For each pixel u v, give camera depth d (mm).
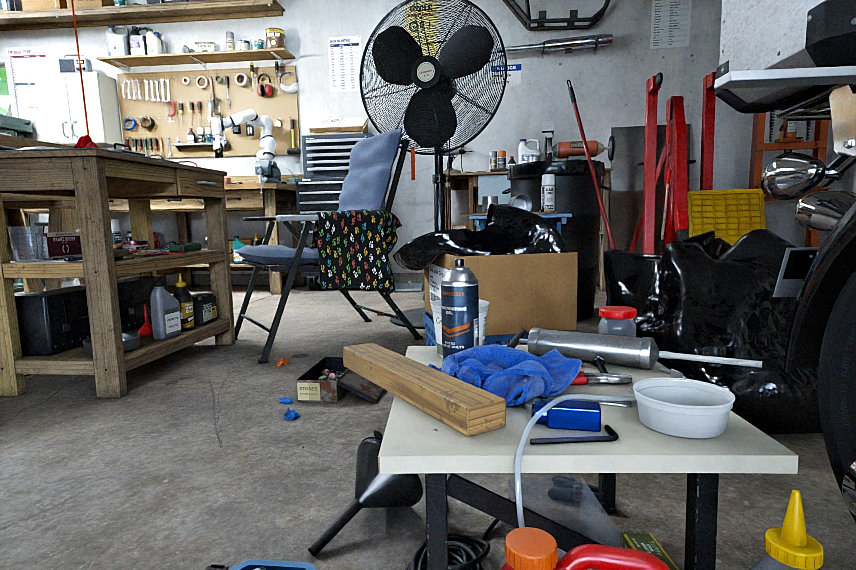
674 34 4416
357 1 4701
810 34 751
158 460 1398
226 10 4759
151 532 1077
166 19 4902
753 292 1500
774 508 1122
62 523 1121
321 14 4755
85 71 4947
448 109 2954
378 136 2721
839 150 807
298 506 1156
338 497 1189
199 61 4866
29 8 4844
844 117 797
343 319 3300
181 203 4471
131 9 4682
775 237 1616
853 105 781
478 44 2823
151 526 1098
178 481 1282
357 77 4785
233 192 4401
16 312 1951
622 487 1210
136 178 1997
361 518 1104
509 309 1620
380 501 1066
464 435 681
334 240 2384
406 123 2918
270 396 1880
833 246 883
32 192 2096
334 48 4777
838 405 912
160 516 1133
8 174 1847
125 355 1972
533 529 555
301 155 4947
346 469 1320
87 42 5062
